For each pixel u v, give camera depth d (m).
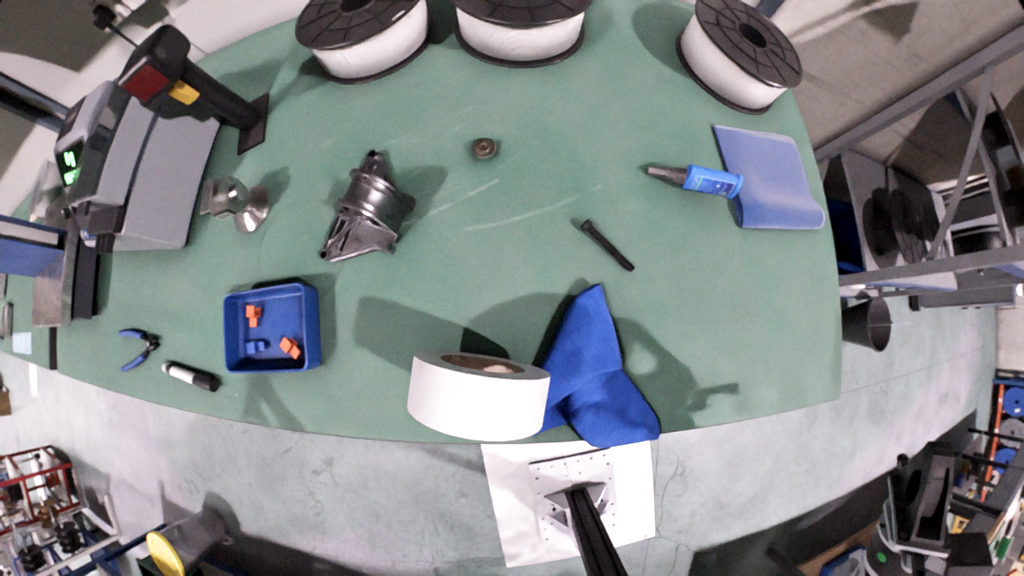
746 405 0.287
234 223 0.294
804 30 0.309
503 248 0.296
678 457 1.110
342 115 0.306
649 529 0.639
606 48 0.312
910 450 1.090
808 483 1.094
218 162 0.304
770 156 0.299
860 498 1.079
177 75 0.153
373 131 0.304
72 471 1.048
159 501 1.070
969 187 0.429
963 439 1.077
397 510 1.096
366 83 0.308
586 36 0.313
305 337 0.261
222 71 0.315
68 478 1.040
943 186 0.539
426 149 0.302
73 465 1.054
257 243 0.297
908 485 0.108
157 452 1.091
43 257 0.187
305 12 0.249
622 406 0.284
